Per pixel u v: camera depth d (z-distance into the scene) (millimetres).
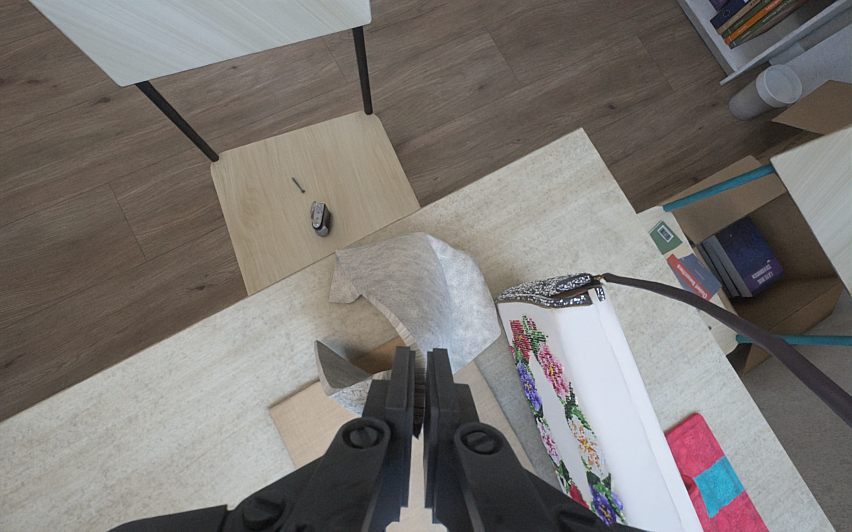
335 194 664
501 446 70
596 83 1315
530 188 386
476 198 376
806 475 653
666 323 380
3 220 994
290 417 315
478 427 75
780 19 1275
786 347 142
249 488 306
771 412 823
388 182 681
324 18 462
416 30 1257
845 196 485
